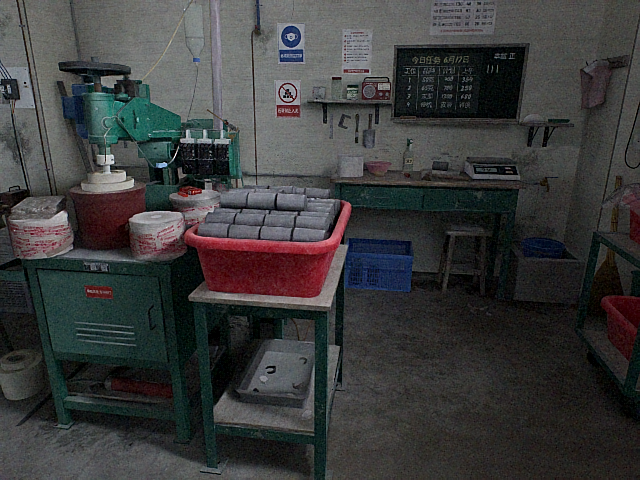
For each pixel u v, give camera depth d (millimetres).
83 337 1711
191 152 2052
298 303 1394
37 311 1711
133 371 1969
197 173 2051
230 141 1989
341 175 3058
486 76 3068
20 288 3042
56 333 1725
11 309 2846
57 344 1740
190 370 2013
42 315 1713
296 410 1653
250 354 2013
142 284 1600
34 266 1643
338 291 2017
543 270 2977
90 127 1629
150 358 1692
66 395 1851
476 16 2982
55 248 1612
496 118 3138
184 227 1684
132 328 1658
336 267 1693
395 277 3436
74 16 3367
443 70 3098
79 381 1931
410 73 3136
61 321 1704
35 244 1570
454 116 3176
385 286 3271
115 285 1619
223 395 1734
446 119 3182
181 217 1608
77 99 1759
